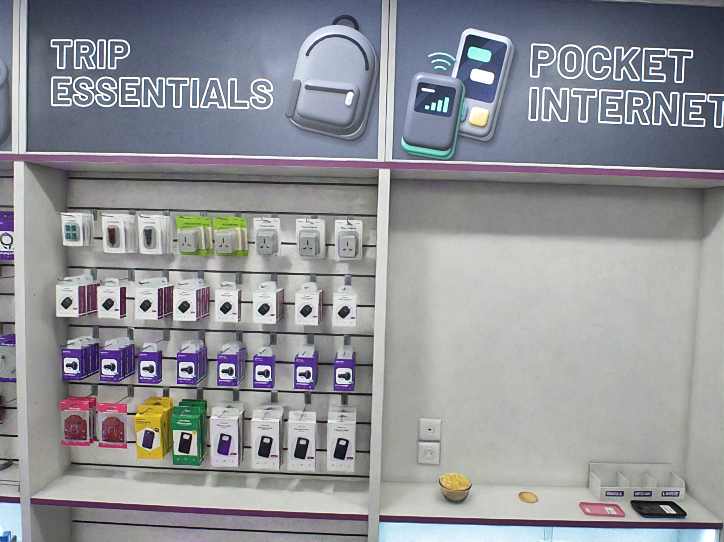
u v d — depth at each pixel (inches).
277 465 64.51
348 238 61.36
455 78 58.33
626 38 57.72
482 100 58.42
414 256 68.05
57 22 58.71
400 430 69.47
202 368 66.07
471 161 58.85
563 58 57.98
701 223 67.13
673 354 68.23
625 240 67.44
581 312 68.11
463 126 58.63
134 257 68.70
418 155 58.92
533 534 70.03
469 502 64.83
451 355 68.75
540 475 69.52
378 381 60.26
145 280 68.86
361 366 69.04
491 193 67.39
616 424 68.92
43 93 59.22
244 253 67.60
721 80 57.80
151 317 63.04
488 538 70.17
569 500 65.81
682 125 58.19
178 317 63.04
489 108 58.46
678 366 68.31
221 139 59.19
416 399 69.18
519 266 67.89
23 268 60.20
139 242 63.62
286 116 58.91
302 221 62.90
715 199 64.50
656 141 58.35
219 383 63.79
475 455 69.50
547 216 67.44
